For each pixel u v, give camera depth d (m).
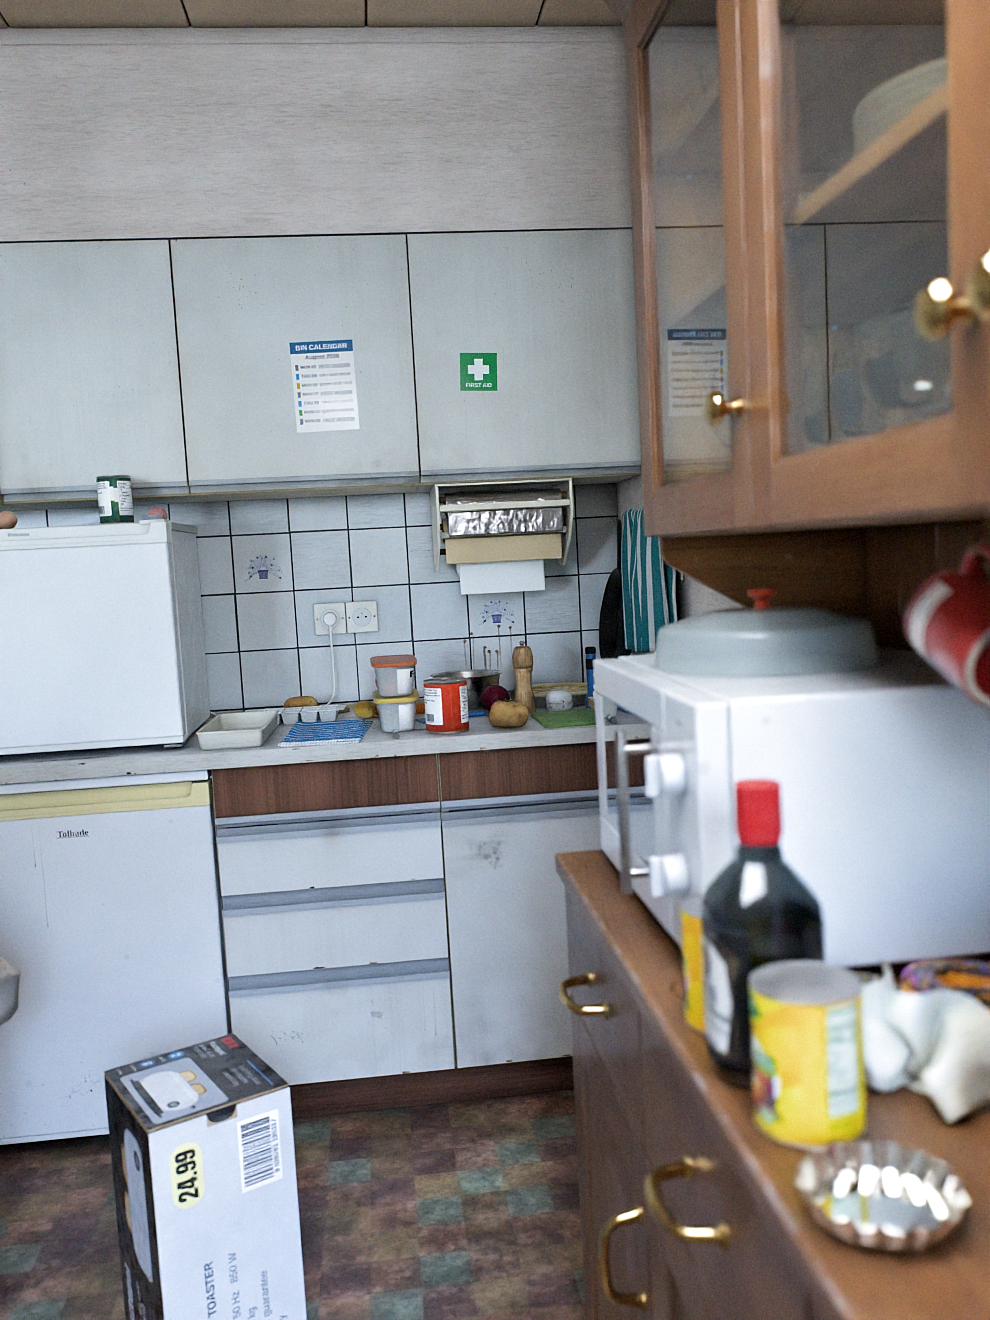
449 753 2.485
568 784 2.521
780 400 0.989
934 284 0.646
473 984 2.539
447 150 2.618
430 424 2.671
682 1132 0.949
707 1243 0.836
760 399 1.017
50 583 2.413
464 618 3.044
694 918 0.925
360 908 2.495
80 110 2.523
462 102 2.611
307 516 2.973
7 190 2.521
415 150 2.610
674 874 1.037
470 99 2.613
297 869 2.472
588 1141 1.475
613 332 2.698
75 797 2.428
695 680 1.143
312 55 2.566
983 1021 0.805
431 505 2.896
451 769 2.489
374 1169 2.342
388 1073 2.537
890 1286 0.607
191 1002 2.469
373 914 2.499
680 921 1.083
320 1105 2.578
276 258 2.598
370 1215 2.178
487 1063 2.560
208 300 2.590
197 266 2.581
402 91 2.595
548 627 3.071
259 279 2.598
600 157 2.657
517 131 2.631
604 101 2.646
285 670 3.004
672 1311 1.049
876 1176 0.709
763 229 0.984
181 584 2.579
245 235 2.586
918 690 1.006
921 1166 0.701
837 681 1.076
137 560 2.428
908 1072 0.824
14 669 2.421
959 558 1.259
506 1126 2.489
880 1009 0.817
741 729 0.991
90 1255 2.097
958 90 0.659
